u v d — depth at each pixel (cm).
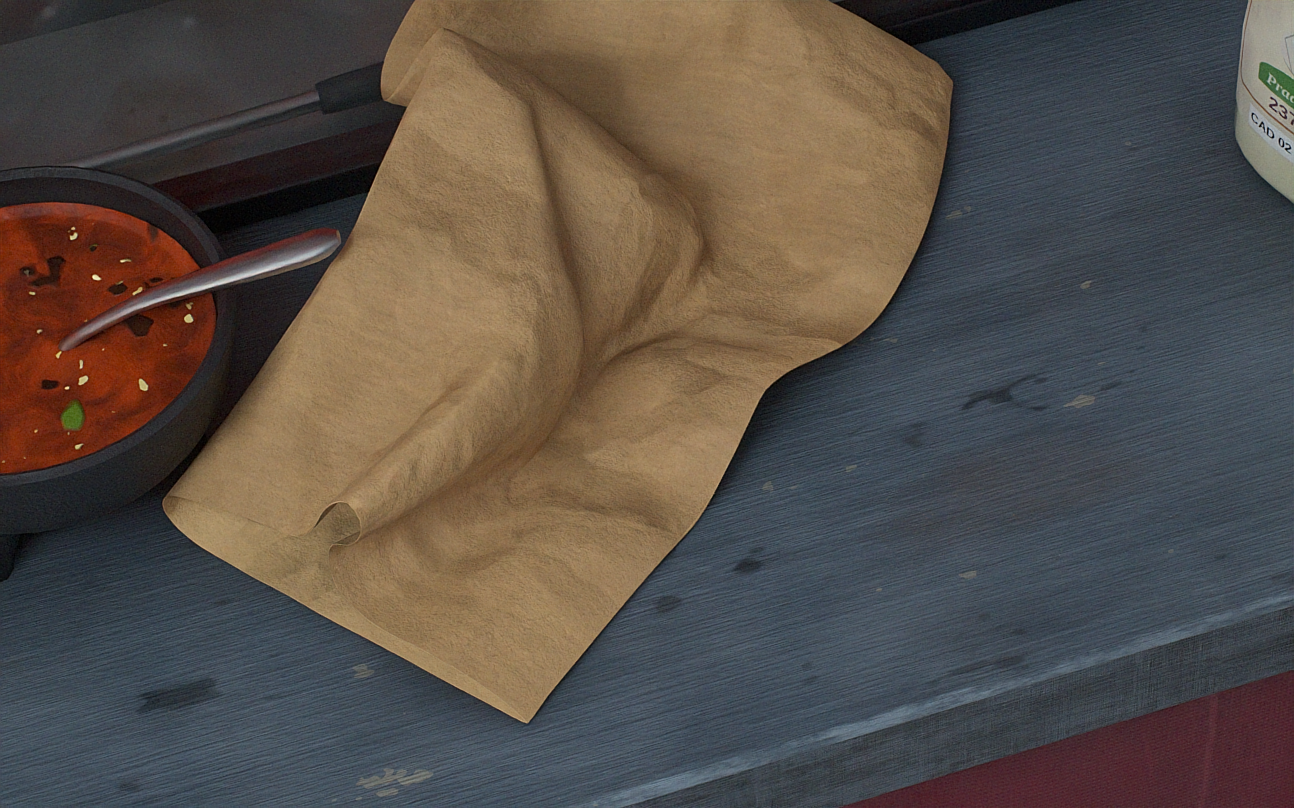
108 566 107.0
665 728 102.1
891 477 107.6
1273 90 111.3
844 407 109.4
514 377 103.6
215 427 110.2
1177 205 114.1
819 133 114.0
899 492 107.2
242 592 106.1
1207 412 108.5
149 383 104.3
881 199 113.0
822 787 103.1
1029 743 104.8
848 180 113.4
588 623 104.1
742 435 107.3
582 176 108.6
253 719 103.1
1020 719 103.8
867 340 111.1
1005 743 104.4
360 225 104.9
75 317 106.4
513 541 105.7
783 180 114.4
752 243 113.8
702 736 101.9
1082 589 104.5
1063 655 103.0
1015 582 104.8
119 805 101.4
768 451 108.5
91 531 107.9
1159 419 108.5
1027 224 113.9
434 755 101.9
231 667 104.3
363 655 104.3
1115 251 112.9
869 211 112.8
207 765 102.1
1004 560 105.3
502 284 104.5
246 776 101.8
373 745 102.3
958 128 116.8
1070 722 104.7
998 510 106.5
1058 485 107.0
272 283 114.0
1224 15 119.5
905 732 102.5
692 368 108.7
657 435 108.2
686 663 103.5
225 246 115.1
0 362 105.1
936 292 112.2
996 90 117.8
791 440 108.7
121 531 107.8
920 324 111.4
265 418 103.6
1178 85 117.5
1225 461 107.3
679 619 104.6
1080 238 113.4
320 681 103.8
